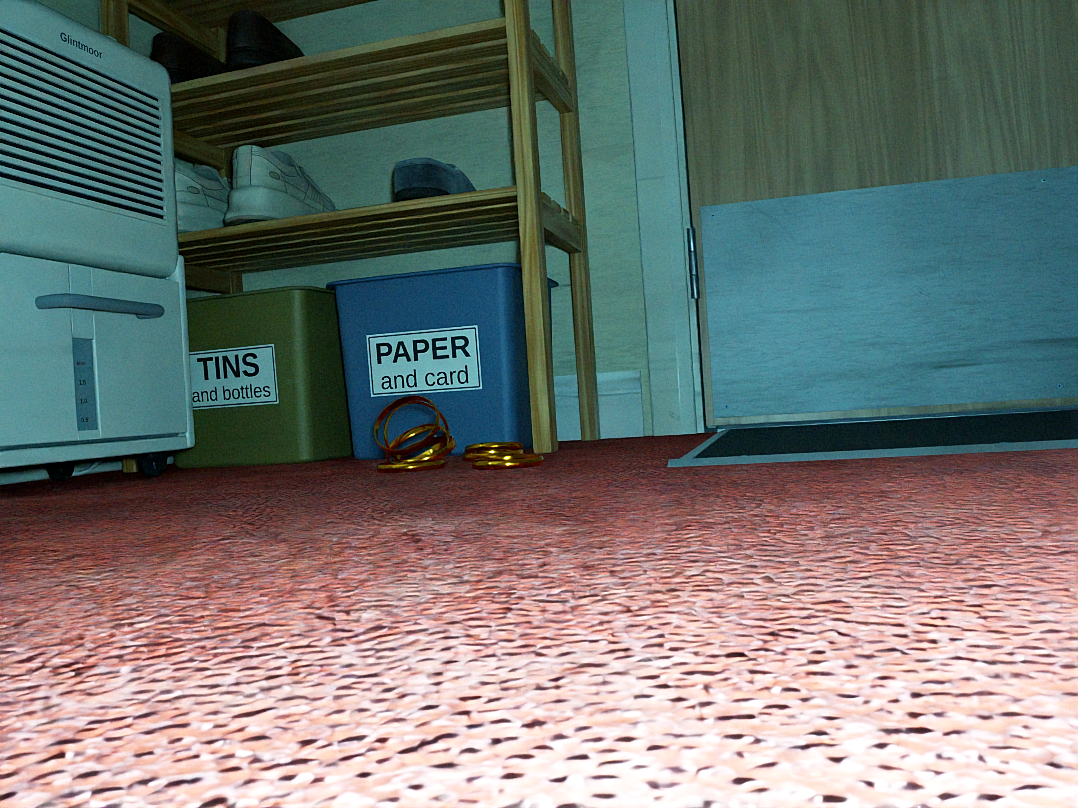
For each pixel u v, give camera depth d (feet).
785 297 3.973
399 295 3.532
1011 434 2.428
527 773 0.449
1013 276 3.711
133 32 4.387
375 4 4.509
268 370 3.695
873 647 0.621
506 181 4.328
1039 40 3.667
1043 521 1.080
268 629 0.796
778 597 0.793
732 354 4.041
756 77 3.996
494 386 3.450
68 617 0.891
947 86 3.774
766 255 3.993
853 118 3.884
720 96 4.041
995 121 3.723
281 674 0.652
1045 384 3.683
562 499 1.709
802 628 0.685
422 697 0.581
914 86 3.811
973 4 3.737
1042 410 3.727
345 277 4.574
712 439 3.185
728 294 4.042
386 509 1.731
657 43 4.067
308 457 3.682
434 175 3.452
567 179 4.070
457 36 3.385
